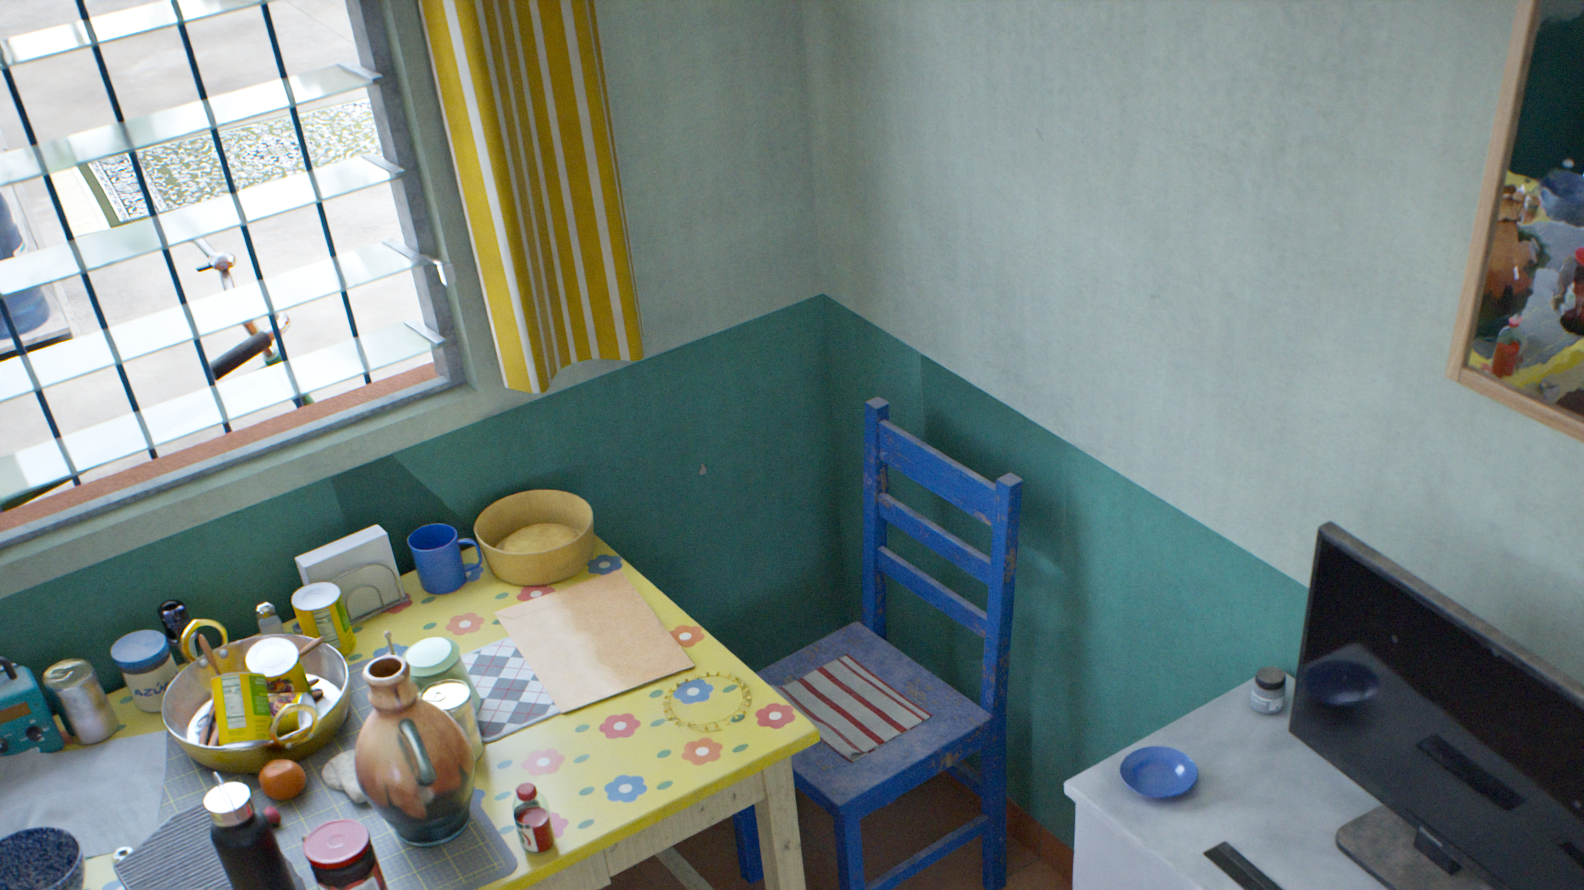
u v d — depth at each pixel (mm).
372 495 2886
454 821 2446
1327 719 2333
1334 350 2255
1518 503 2122
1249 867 2303
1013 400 2882
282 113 6545
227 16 7362
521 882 2428
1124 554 2821
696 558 3385
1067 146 2497
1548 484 2073
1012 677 3282
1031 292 2715
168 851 2403
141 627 2765
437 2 2470
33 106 6693
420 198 2706
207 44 7119
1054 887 3435
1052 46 2430
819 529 3541
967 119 2653
